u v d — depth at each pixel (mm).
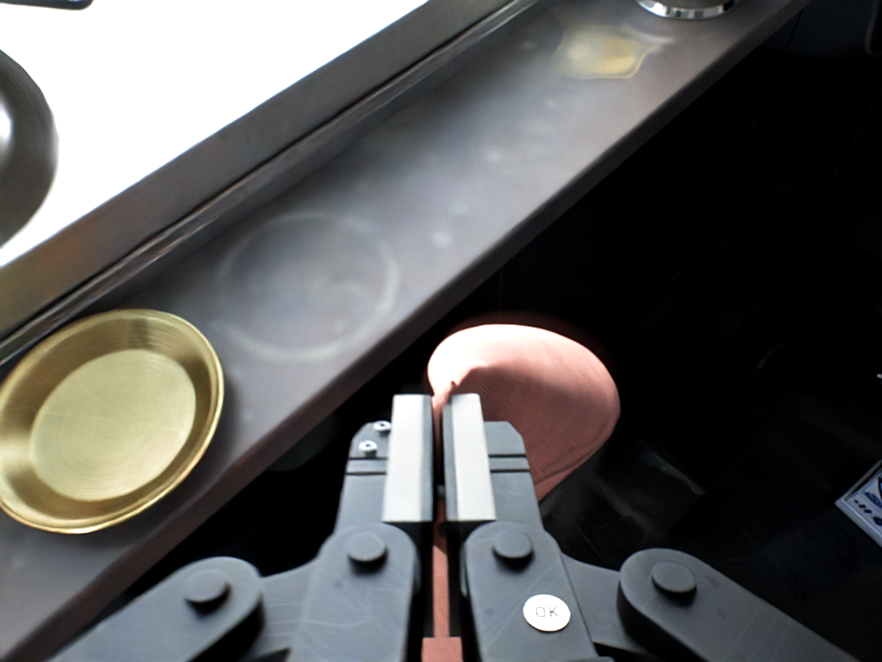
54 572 242
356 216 326
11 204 170
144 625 73
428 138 353
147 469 261
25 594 239
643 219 486
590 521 568
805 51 530
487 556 82
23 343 281
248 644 76
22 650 231
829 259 699
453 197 330
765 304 673
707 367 639
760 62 462
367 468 107
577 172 334
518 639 71
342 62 321
